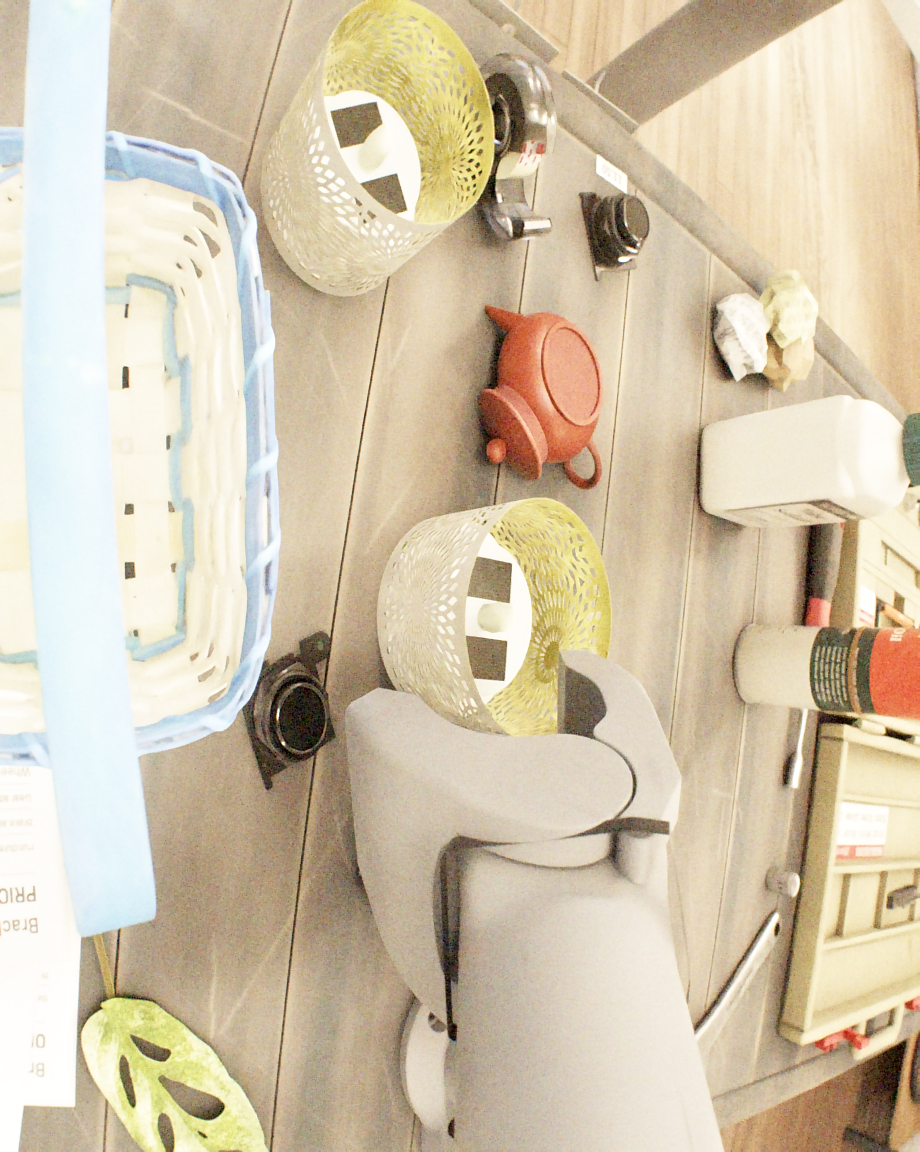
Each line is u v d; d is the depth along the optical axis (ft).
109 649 0.462
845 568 2.335
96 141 0.454
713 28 2.224
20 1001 1.009
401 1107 1.419
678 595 1.922
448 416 1.516
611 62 2.657
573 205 1.733
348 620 1.381
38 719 0.830
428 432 1.488
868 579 2.390
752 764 2.117
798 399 2.306
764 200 7.234
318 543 1.348
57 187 0.442
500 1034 0.514
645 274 1.877
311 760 1.331
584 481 1.652
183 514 1.121
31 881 1.033
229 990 1.223
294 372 1.322
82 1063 1.063
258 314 0.882
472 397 1.551
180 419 1.116
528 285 1.645
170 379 1.128
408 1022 1.422
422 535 1.376
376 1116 1.385
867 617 2.380
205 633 1.049
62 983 1.053
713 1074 2.027
